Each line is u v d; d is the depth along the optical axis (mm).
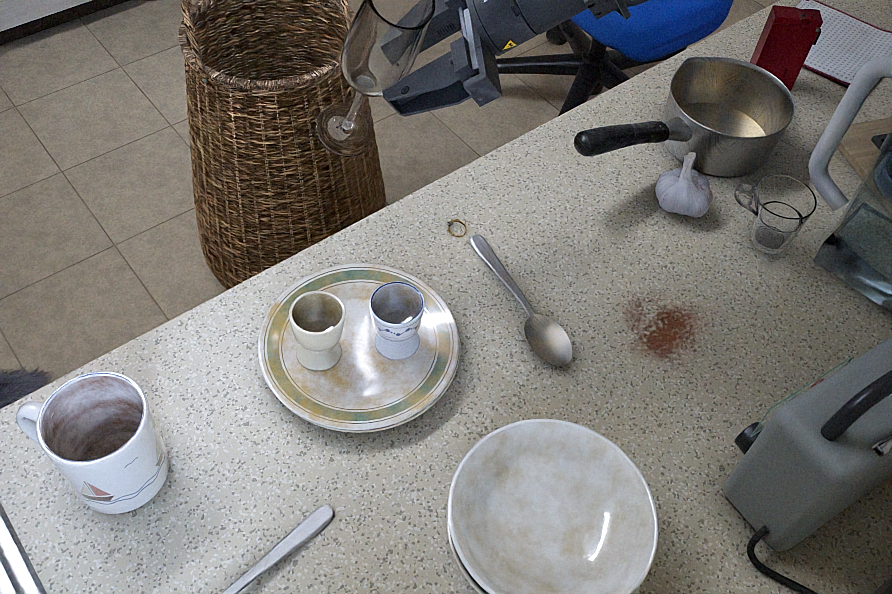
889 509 732
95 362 781
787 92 972
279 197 1596
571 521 681
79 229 2061
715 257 899
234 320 817
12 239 2031
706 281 878
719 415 780
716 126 1022
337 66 1462
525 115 2403
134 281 1973
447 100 695
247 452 733
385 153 2279
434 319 806
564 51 2594
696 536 708
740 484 692
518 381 792
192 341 800
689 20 1945
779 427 621
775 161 996
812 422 613
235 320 817
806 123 1041
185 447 733
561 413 773
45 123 2282
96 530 685
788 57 1038
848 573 695
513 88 2473
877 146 1001
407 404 746
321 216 1654
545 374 798
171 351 792
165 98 2368
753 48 1129
